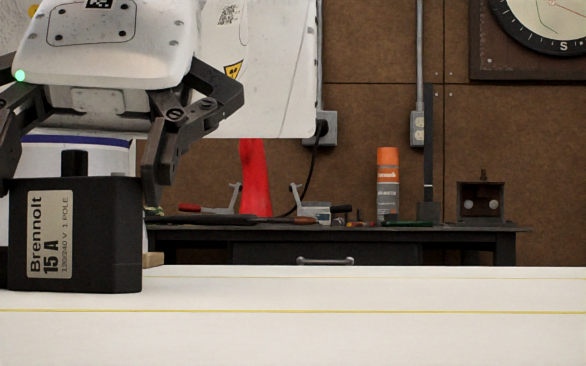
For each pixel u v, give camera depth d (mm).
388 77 4094
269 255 3348
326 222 3711
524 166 4086
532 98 4093
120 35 780
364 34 4098
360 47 4096
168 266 1464
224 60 1001
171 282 912
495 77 4075
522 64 4088
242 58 1022
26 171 1347
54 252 730
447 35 4099
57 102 786
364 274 1160
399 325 460
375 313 535
